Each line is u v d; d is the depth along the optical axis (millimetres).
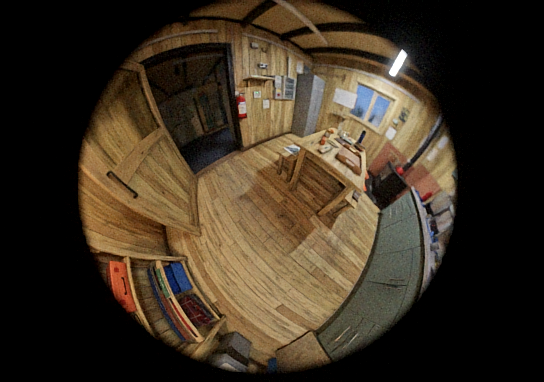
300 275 663
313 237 930
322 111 1857
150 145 369
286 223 1059
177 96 1201
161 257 333
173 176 748
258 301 471
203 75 1398
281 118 1935
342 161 603
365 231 833
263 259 808
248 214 1130
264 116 1629
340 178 621
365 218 959
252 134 1781
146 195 308
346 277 512
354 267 563
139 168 259
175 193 722
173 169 771
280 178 1467
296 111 1906
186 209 844
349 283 441
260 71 810
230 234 966
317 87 1198
